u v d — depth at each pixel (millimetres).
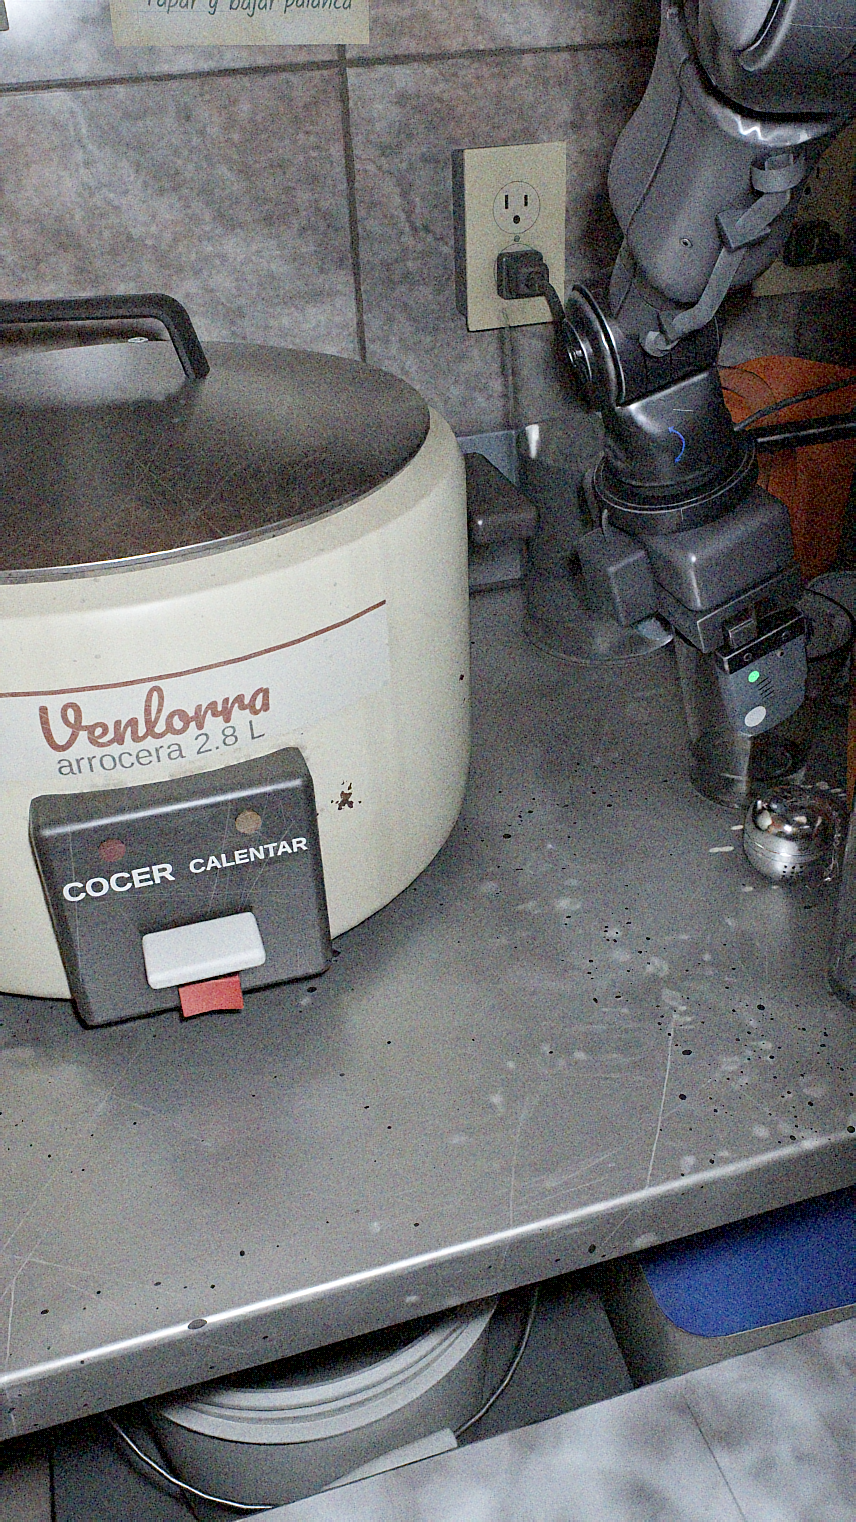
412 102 801
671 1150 459
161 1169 463
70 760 441
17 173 757
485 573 898
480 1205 443
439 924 573
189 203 794
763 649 538
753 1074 488
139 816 441
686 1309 852
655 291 409
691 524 510
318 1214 443
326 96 785
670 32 285
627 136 353
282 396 516
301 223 820
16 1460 1261
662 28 292
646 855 610
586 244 883
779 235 354
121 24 731
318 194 814
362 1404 726
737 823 629
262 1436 718
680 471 500
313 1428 720
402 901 589
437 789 555
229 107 772
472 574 897
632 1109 476
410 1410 764
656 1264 883
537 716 726
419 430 518
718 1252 883
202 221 802
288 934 488
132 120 760
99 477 451
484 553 928
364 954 558
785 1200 471
